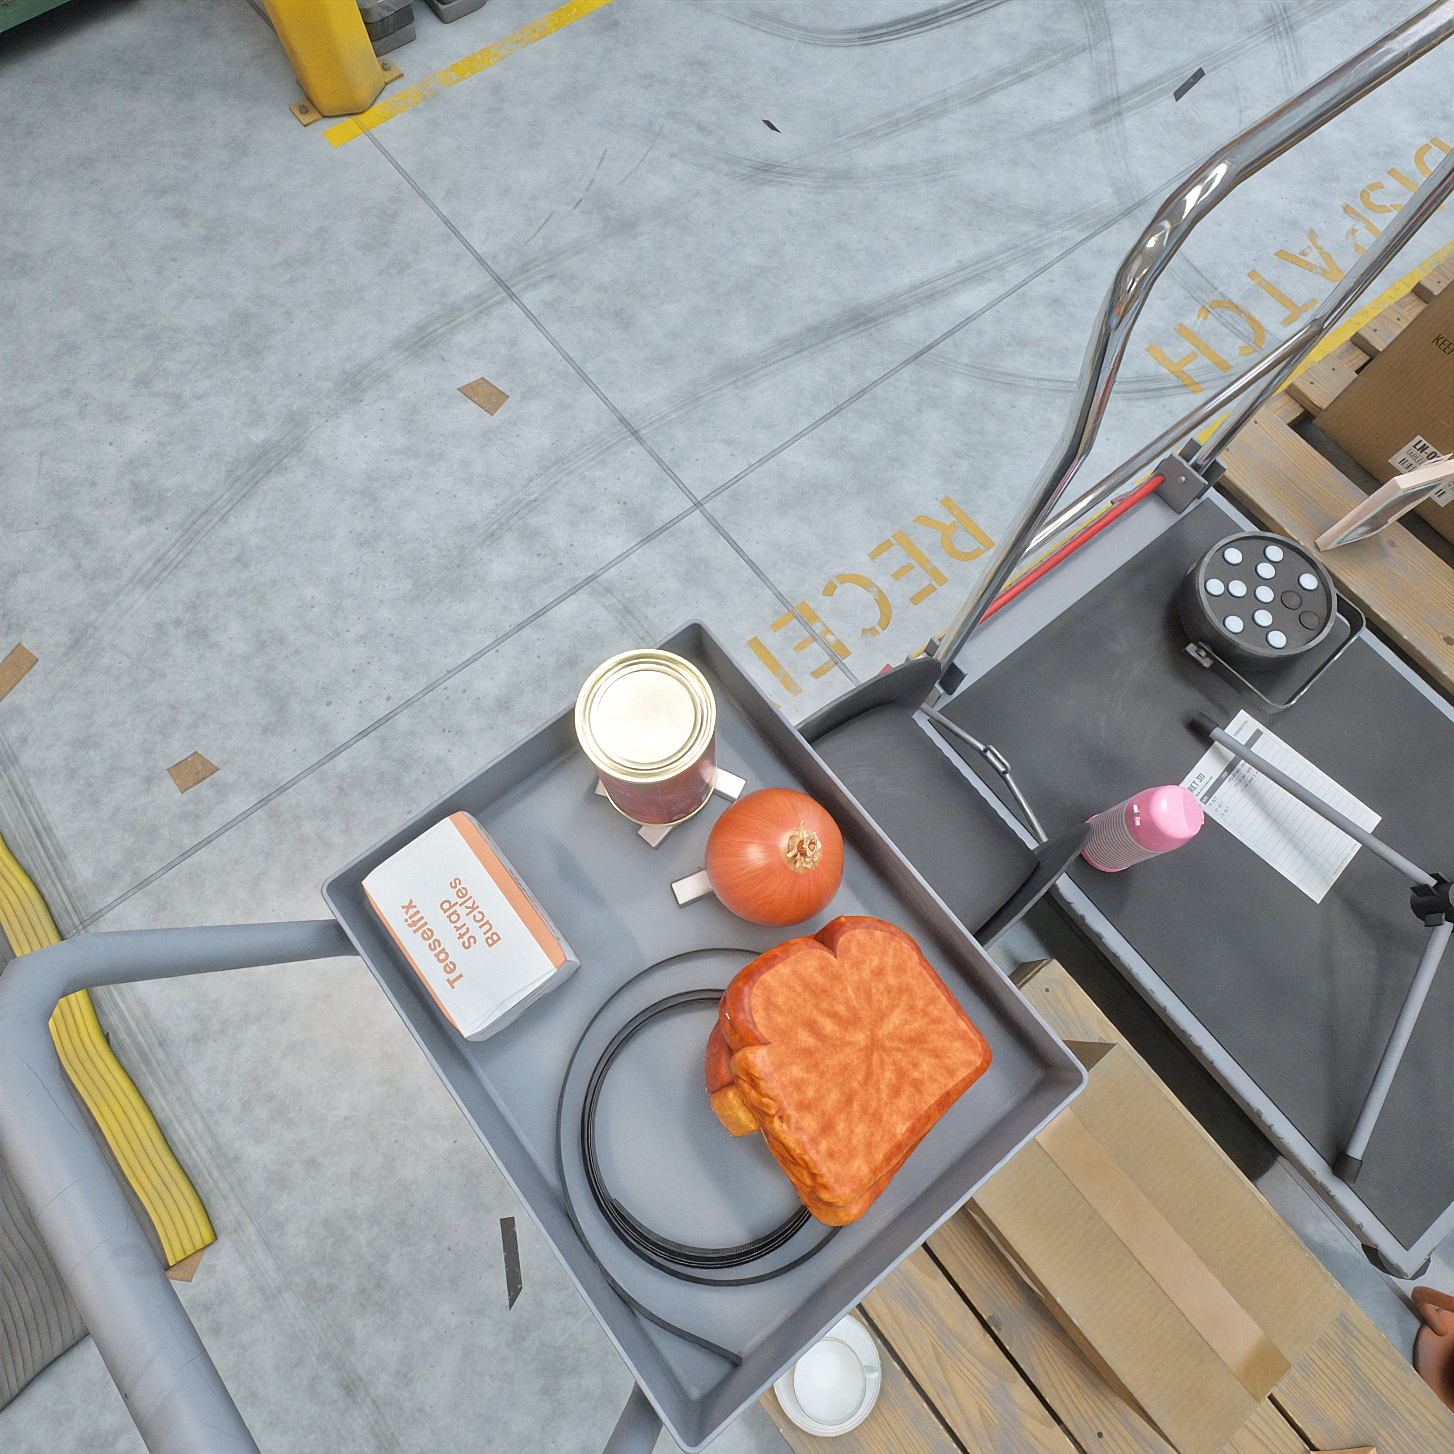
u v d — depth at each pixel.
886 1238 0.477
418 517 1.474
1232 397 0.929
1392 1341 1.124
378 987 1.246
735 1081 0.437
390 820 1.319
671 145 1.727
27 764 1.341
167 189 1.685
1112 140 1.738
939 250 1.652
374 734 1.359
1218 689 1.184
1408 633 1.288
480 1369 1.108
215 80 1.771
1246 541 1.157
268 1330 1.119
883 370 1.569
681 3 1.846
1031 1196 0.899
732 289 1.622
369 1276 1.138
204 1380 0.269
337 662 1.394
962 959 0.526
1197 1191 0.902
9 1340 1.098
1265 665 1.129
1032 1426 0.991
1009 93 1.774
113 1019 1.231
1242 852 1.117
